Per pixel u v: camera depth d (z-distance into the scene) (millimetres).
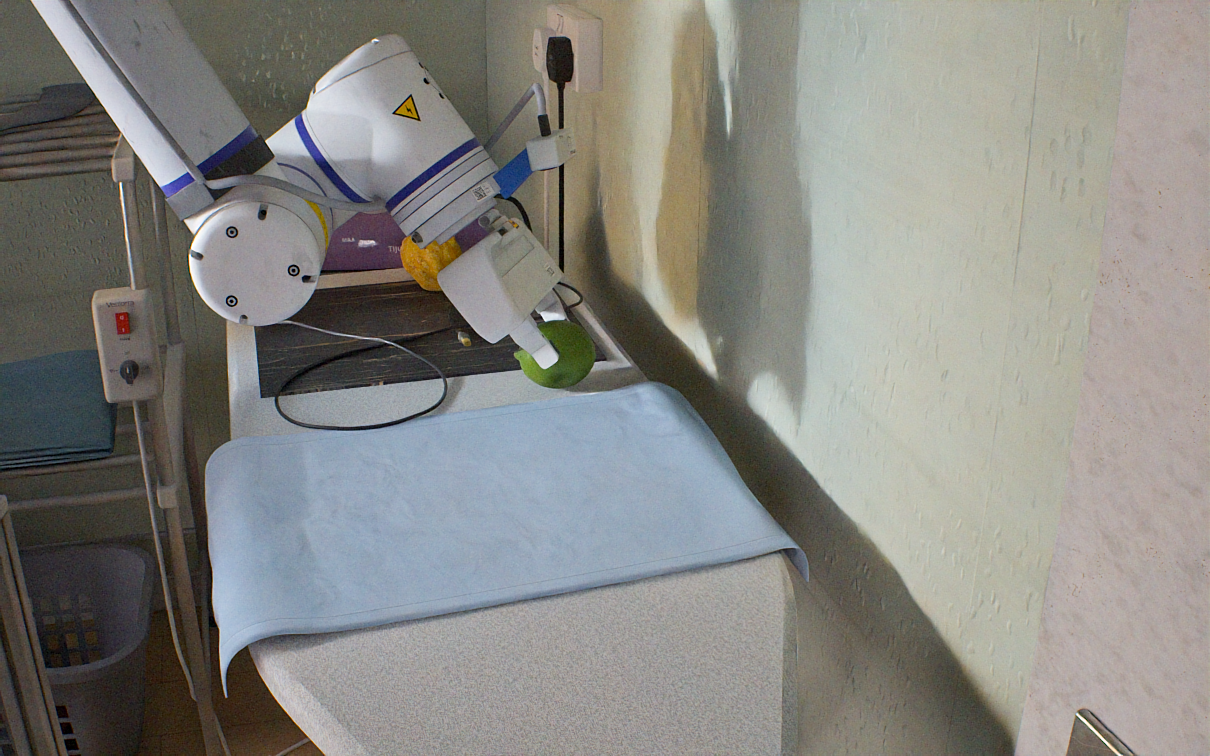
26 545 2278
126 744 1951
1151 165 414
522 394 1158
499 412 1118
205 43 2041
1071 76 658
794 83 1000
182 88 933
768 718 740
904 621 917
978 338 782
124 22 904
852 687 1016
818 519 1049
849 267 945
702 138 1213
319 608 835
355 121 1076
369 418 1110
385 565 888
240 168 961
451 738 721
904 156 846
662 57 1298
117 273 2143
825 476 1027
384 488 991
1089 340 458
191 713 2111
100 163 1495
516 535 928
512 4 1947
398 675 775
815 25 950
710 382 1268
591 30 1488
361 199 1116
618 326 1566
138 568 2101
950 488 835
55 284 2118
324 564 887
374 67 1069
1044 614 504
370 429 1085
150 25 916
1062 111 671
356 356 1229
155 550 2357
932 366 842
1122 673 459
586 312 1349
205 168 952
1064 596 490
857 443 964
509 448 1055
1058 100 673
